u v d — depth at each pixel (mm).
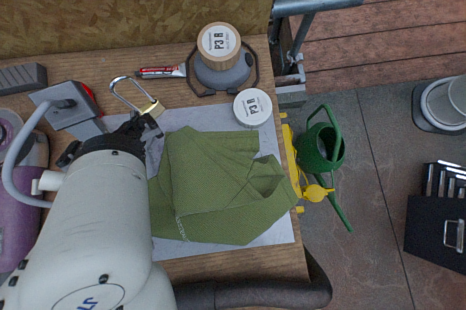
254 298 336
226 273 386
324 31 1398
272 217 395
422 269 1116
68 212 144
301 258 390
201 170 391
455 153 1235
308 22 884
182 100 454
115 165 195
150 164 423
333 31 1397
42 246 127
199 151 407
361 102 1299
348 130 1267
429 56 1371
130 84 461
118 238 134
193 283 369
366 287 1101
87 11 385
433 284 1102
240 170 382
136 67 469
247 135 430
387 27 1399
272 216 396
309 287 351
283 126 576
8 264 339
